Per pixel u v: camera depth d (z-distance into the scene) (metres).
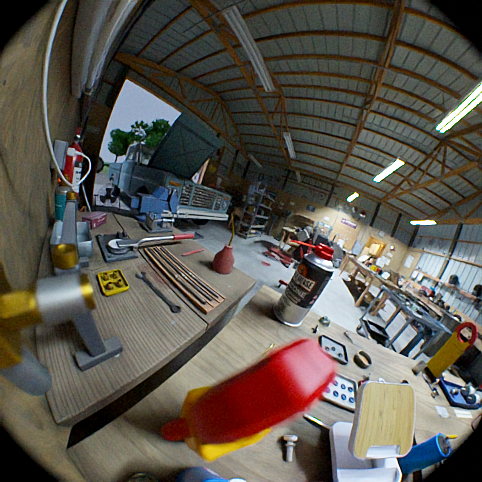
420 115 1.170
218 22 0.891
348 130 3.053
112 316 0.184
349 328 1.635
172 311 0.263
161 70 2.028
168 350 0.182
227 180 6.615
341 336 0.331
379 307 2.110
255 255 3.466
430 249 2.642
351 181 4.938
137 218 0.639
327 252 0.305
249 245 4.108
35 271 0.130
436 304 1.525
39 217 0.175
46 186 0.213
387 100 1.503
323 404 0.138
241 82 2.939
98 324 0.156
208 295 0.348
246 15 0.723
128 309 0.216
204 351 0.206
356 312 2.168
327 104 2.690
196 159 3.341
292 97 3.002
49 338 0.082
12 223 0.064
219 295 0.363
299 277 0.330
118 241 0.342
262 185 7.216
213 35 1.191
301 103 3.096
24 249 0.096
